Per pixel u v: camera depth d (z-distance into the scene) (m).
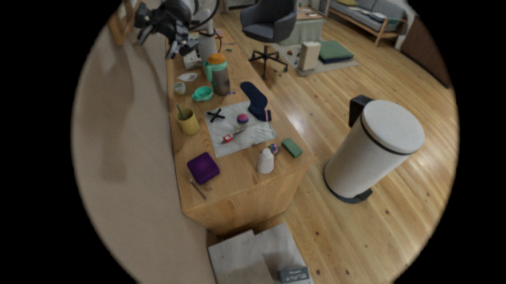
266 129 0.714
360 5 3.432
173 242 0.367
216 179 0.572
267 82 2.118
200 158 0.582
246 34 1.903
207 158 0.583
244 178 0.578
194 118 0.647
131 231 0.232
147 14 0.275
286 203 1.011
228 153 0.636
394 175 1.382
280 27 1.672
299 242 1.070
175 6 0.301
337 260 1.001
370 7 3.248
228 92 0.842
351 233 1.103
